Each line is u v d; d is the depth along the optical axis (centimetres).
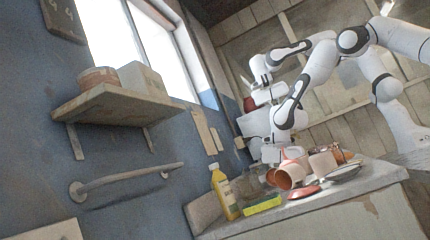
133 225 63.6
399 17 459.6
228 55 325.1
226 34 252.5
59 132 55.6
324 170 98.6
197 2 214.7
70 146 56.7
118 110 62.9
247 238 79.0
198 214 88.8
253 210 82.7
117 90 54.2
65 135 56.7
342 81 483.6
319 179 100.1
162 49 194.5
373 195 68.9
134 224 64.0
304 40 161.0
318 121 222.6
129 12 138.3
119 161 68.4
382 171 71.6
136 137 79.4
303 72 126.7
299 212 74.6
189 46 187.7
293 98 125.6
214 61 232.8
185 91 187.5
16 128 47.5
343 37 111.5
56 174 51.0
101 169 61.8
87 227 52.2
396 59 209.6
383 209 68.0
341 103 483.5
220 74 233.1
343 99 482.7
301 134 228.0
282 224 76.0
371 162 92.1
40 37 61.7
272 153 143.0
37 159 48.8
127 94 56.9
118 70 72.2
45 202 46.7
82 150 59.1
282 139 138.4
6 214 40.3
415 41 101.9
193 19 225.6
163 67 193.8
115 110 62.2
